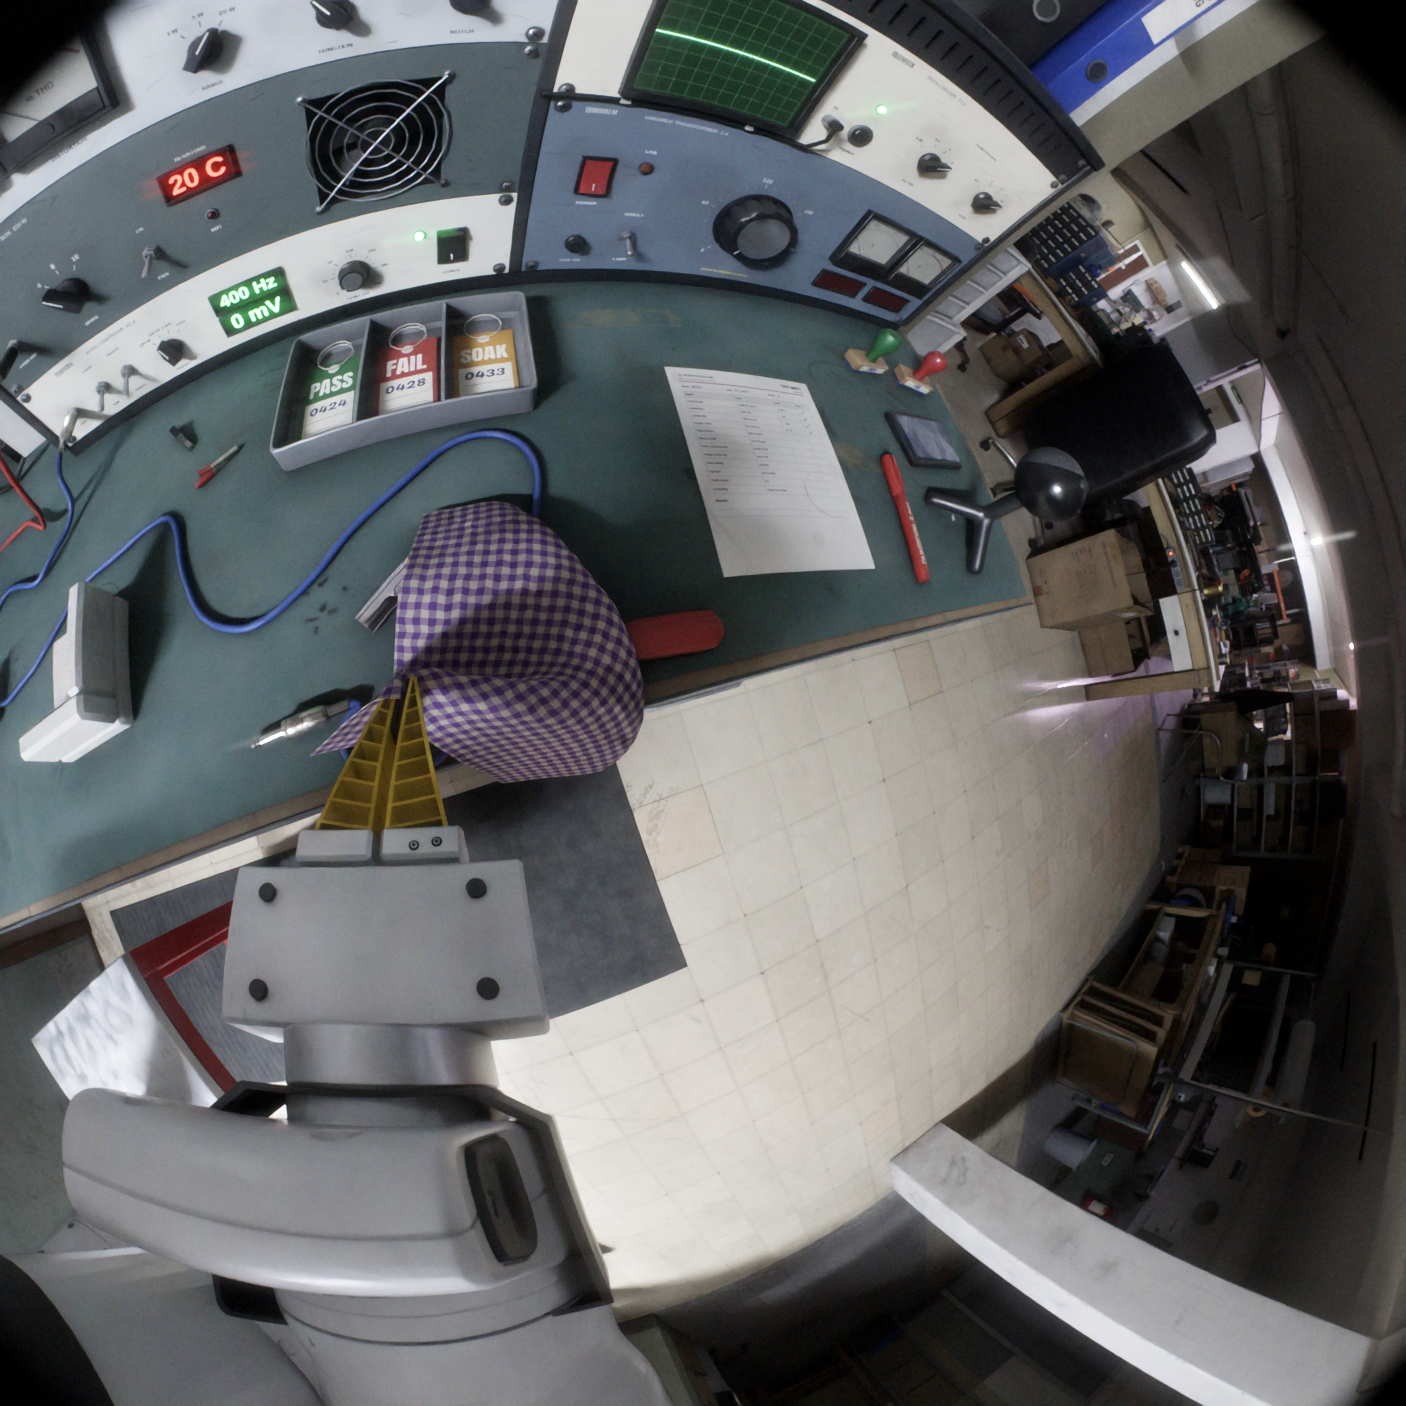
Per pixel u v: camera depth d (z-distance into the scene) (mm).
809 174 185
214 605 183
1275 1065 1485
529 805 1051
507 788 1035
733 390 332
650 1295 973
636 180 178
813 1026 1300
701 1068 1158
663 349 312
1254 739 2452
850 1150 1348
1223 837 3227
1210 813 3443
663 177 180
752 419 335
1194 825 3516
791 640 333
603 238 236
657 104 103
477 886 116
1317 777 1852
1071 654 2039
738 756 1256
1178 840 3095
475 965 102
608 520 289
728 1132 1171
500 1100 69
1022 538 1935
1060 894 1897
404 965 94
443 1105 68
